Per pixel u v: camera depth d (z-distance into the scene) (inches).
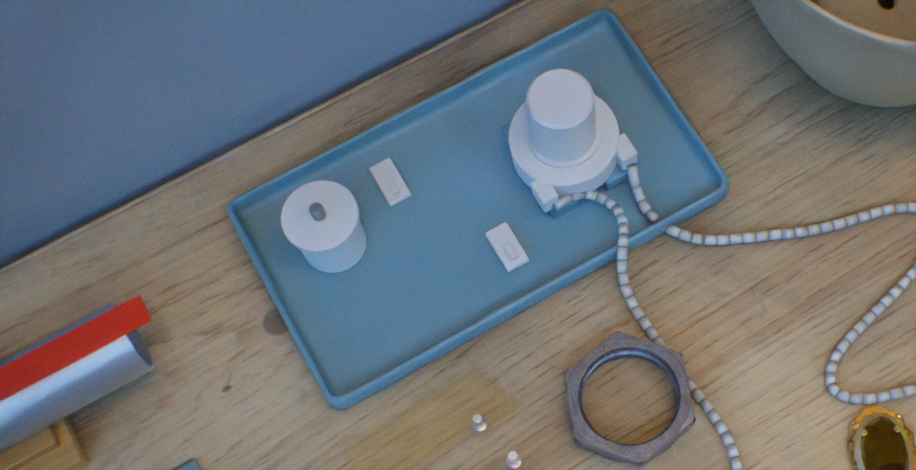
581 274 22.41
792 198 23.11
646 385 22.00
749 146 23.47
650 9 24.48
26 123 20.83
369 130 23.21
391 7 23.36
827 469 21.45
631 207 22.99
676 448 21.62
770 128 23.59
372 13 23.21
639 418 21.81
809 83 23.88
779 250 22.78
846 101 23.74
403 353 22.16
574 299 22.55
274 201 23.18
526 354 22.23
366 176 23.30
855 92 21.66
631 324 22.38
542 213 22.99
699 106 23.77
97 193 23.38
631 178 22.70
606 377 22.06
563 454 21.63
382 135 23.48
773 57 24.08
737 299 22.49
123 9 19.83
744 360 22.11
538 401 21.95
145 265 22.94
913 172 23.23
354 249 22.24
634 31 24.33
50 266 22.97
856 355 22.10
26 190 22.25
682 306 22.47
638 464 21.08
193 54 21.57
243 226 22.93
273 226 23.01
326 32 22.97
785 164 23.34
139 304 20.82
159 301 22.70
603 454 21.41
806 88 23.85
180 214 23.26
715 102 23.79
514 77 23.92
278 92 23.71
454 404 21.96
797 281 22.58
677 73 24.01
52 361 20.52
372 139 23.43
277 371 22.22
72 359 20.53
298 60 23.22
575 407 21.30
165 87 21.90
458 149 23.45
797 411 21.79
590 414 21.85
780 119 23.64
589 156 22.36
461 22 24.93
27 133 21.04
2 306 22.74
